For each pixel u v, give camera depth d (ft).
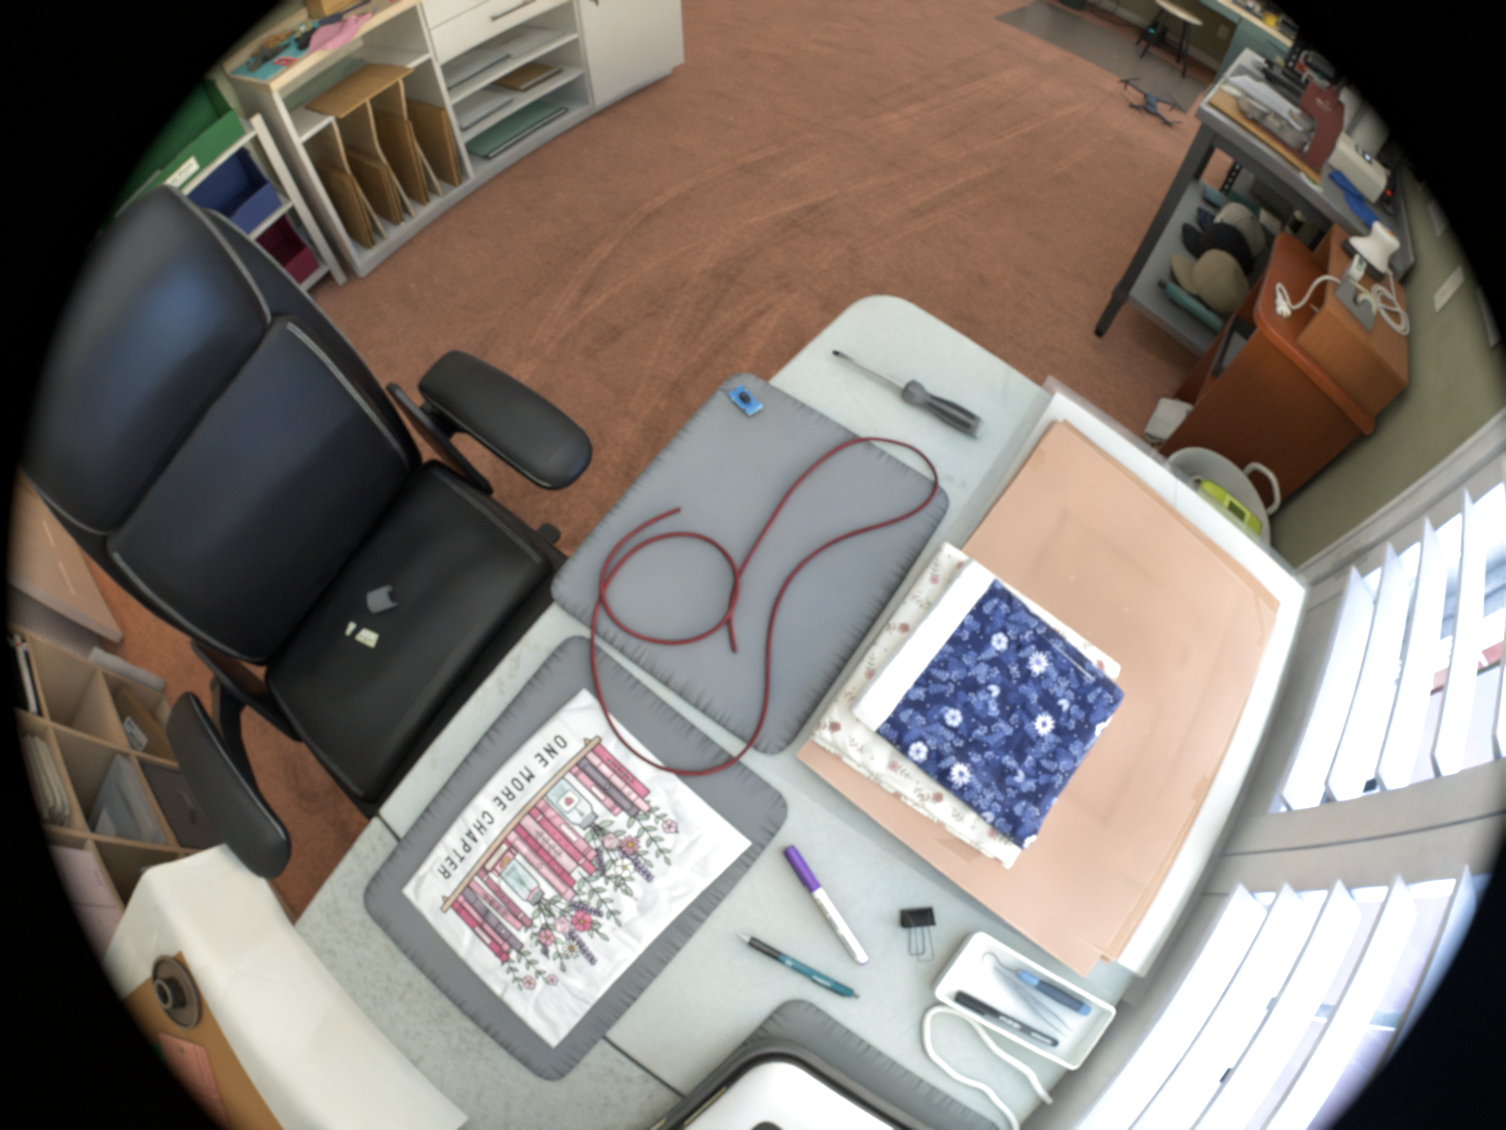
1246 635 2.314
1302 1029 1.213
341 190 5.222
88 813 2.989
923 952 2.026
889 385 2.738
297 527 2.547
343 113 4.069
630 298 5.922
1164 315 5.214
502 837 2.093
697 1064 1.878
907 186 6.618
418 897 1.999
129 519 1.821
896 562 2.439
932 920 2.026
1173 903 2.024
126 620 4.726
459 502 3.237
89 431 1.396
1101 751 2.163
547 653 2.335
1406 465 2.369
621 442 5.391
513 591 3.100
